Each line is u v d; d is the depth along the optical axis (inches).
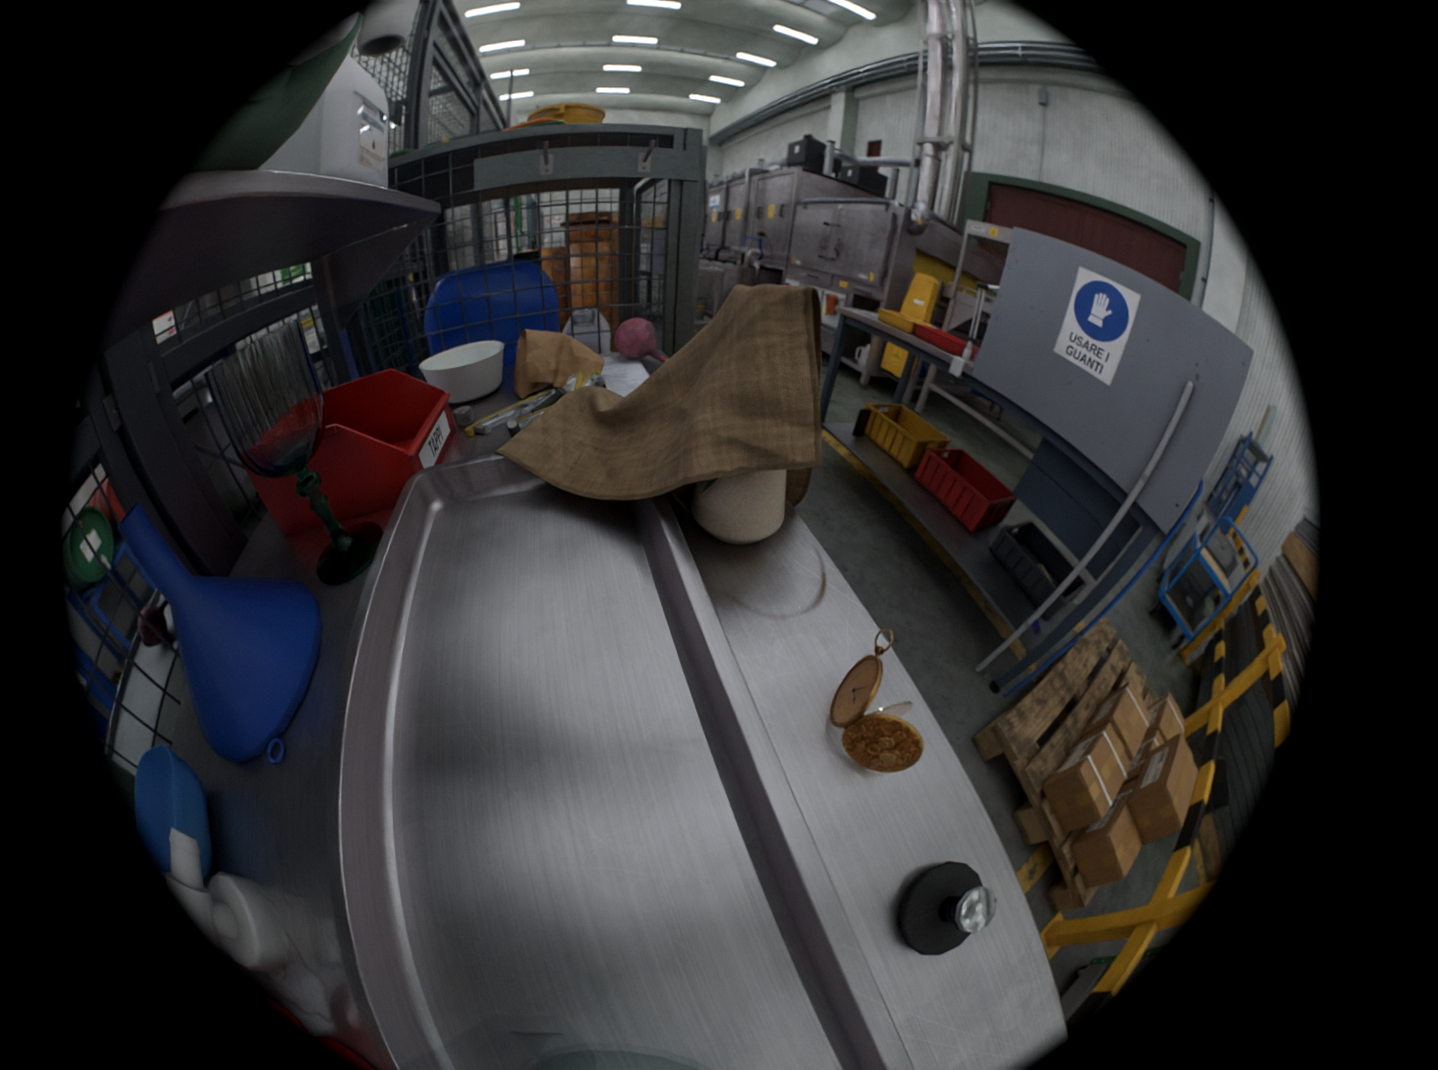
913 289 89.60
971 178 116.03
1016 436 118.10
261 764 3.94
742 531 10.11
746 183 137.63
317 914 2.09
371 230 10.19
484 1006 2.08
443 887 3.77
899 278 93.54
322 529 10.12
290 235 4.83
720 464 8.13
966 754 33.89
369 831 3.82
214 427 10.84
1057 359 24.57
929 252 87.19
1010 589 42.21
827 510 67.44
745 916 4.14
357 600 8.20
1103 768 18.94
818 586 9.90
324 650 6.83
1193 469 11.74
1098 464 22.97
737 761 5.92
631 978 3.14
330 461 8.96
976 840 4.68
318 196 3.56
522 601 8.79
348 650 5.76
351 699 5.09
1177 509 14.19
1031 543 47.80
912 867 4.57
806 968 3.23
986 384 35.12
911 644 46.46
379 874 3.36
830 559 10.69
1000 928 2.90
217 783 2.71
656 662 7.90
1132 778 17.20
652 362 22.99
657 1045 2.04
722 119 295.42
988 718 37.10
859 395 117.87
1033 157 68.96
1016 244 23.02
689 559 8.50
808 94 163.57
